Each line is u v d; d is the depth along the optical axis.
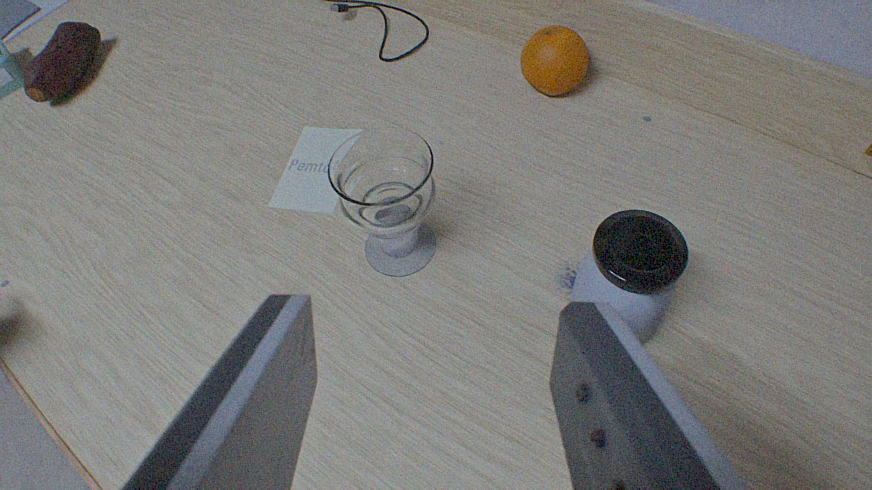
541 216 0.464
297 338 0.086
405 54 0.611
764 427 0.343
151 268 0.466
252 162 0.534
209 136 0.564
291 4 0.713
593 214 0.461
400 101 0.570
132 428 0.379
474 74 0.587
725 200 0.458
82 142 0.581
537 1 0.554
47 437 1.288
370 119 0.557
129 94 0.627
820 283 0.402
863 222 0.432
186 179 0.529
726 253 0.427
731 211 0.451
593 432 0.069
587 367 0.077
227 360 0.071
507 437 0.357
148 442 0.372
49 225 0.509
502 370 0.386
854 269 0.406
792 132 0.480
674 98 0.538
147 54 0.676
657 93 0.547
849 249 0.417
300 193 0.502
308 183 0.509
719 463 0.053
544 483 0.337
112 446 0.371
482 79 0.581
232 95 0.603
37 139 0.595
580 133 0.520
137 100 0.617
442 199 0.485
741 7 0.445
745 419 0.347
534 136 0.523
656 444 0.056
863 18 0.386
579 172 0.491
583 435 0.077
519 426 0.361
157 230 0.492
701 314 0.397
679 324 0.394
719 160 0.486
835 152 0.465
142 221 0.500
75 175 0.549
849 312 0.385
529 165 0.501
